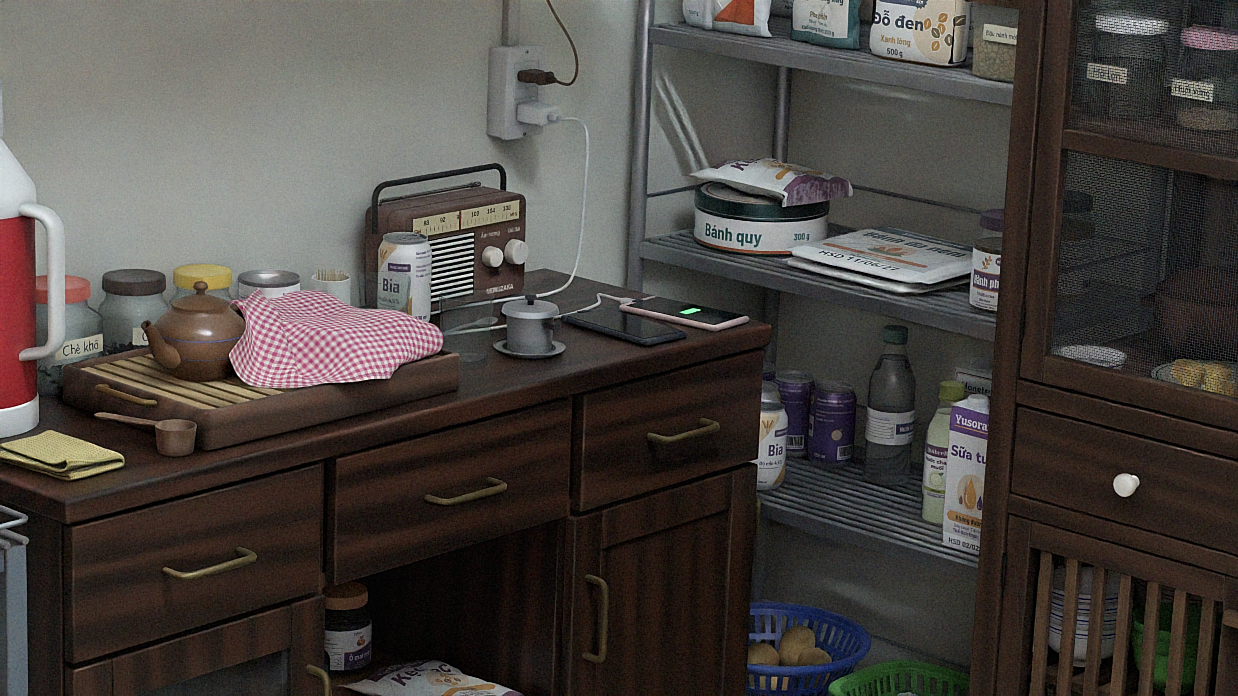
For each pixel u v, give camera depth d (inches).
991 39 148.70
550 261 163.31
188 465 124.36
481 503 138.12
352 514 131.85
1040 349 144.21
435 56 153.45
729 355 150.45
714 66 170.52
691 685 153.41
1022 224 143.51
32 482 121.26
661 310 152.14
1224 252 137.01
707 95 170.57
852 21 156.89
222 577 126.68
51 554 121.07
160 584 124.10
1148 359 150.07
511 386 138.32
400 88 152.03
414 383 134.79
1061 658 146.62
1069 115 141.51
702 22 161.98
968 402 154.30
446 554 149.45
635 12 164.45
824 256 158.59
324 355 132.74
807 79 174.12
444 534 136.64
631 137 166.31
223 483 125.46
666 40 161.77
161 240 142.10
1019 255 143.93
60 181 136.85
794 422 170.29
